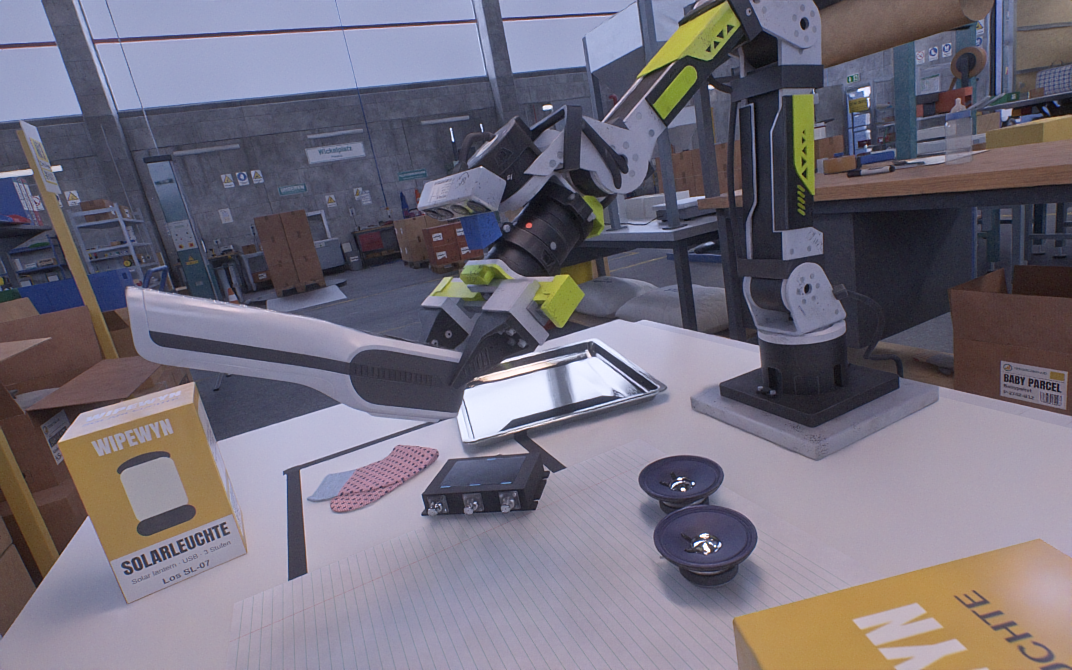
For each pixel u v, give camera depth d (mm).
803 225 593
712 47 512
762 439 622
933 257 1875
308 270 9726
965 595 165
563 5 15507
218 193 12534
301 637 449
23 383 1788
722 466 583
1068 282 1645
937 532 434
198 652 455
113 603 543
